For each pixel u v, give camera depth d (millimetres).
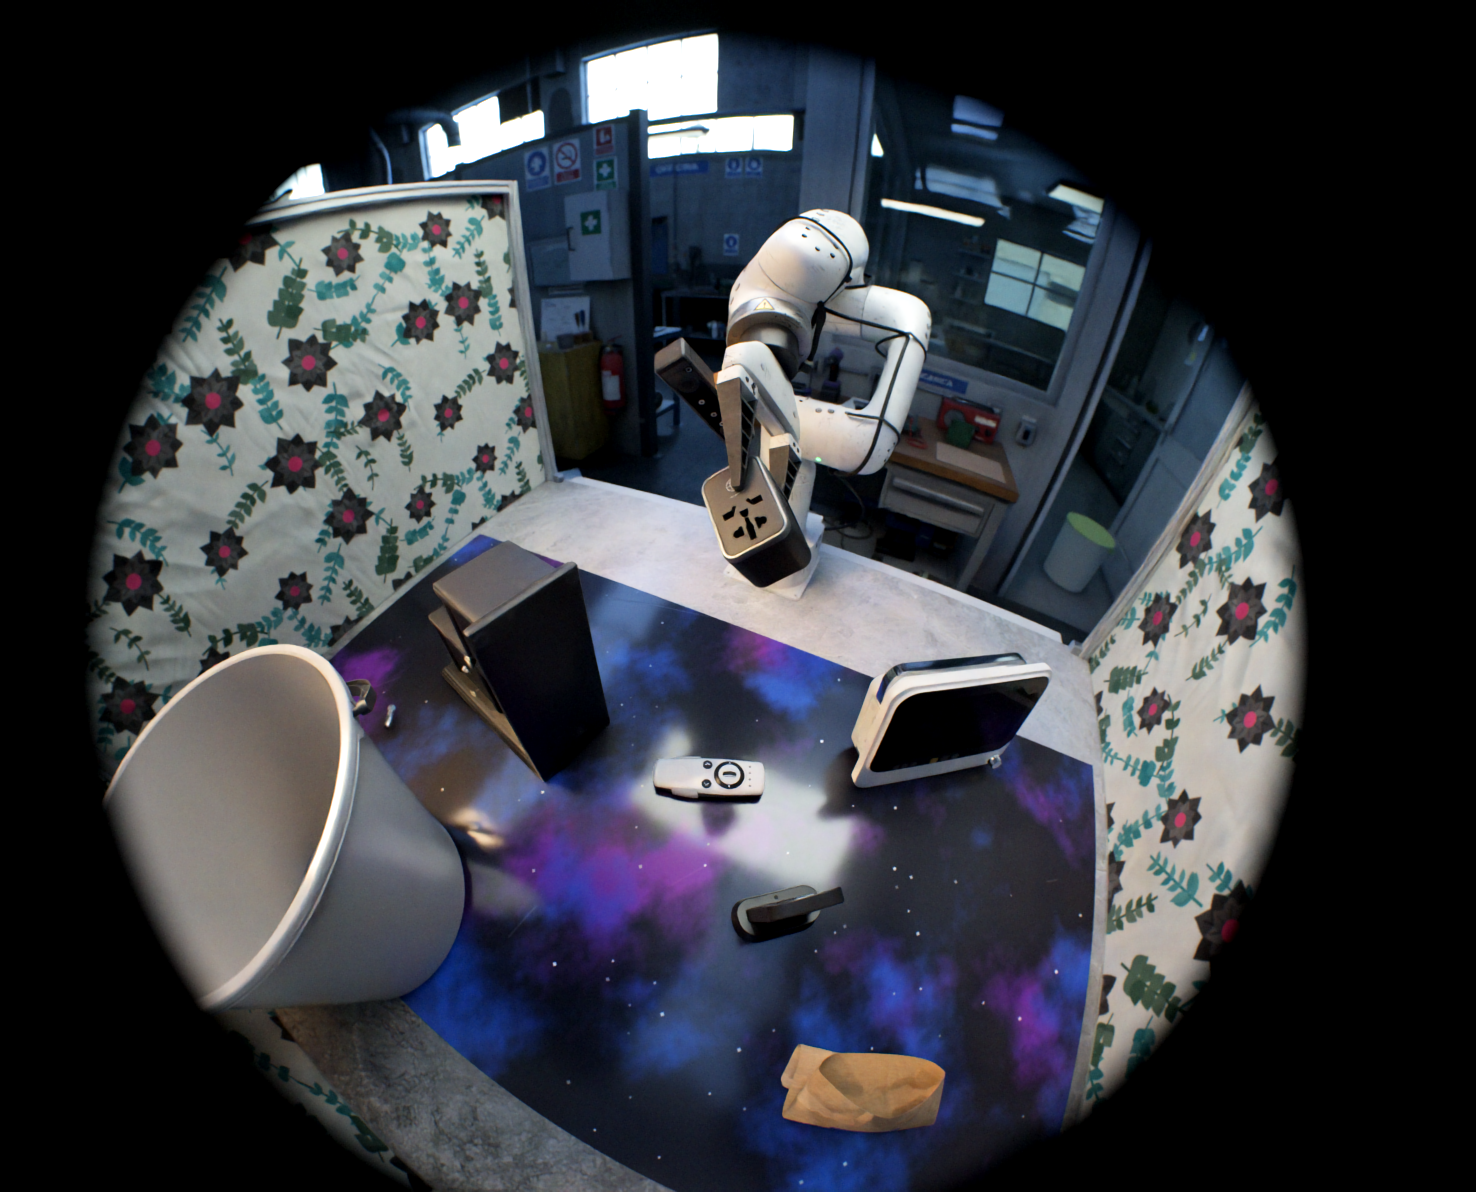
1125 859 339
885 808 443
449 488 704
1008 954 322
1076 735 493
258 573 438
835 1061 264
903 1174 197
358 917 202
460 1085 248
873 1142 222
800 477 558
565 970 332
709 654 590
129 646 287
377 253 391
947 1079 251
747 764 464
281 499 436
